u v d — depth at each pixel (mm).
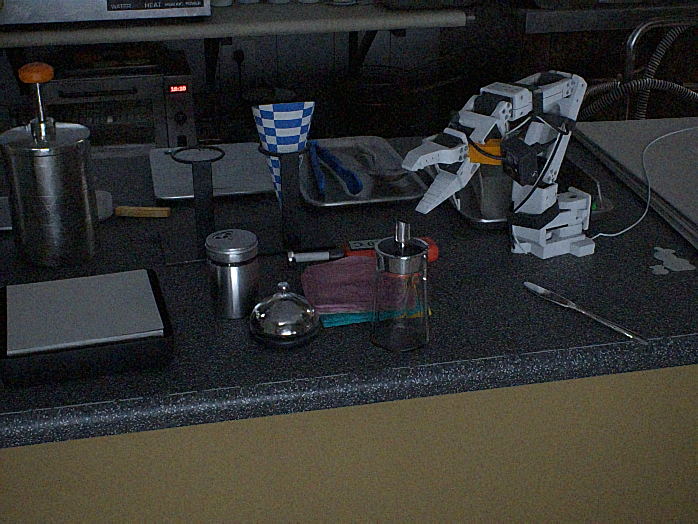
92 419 1065
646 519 1335
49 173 1324
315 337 1187
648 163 1720
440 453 1217
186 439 1132
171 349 1128
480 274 1359
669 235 1479
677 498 1331
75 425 1063
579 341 1190
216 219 1538
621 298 1293
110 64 2964
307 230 1486
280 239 1455
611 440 1267
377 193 1634
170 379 1113
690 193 1588
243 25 2833
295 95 3410
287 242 1437
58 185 1335
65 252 1374
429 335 1204
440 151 1162
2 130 3471
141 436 1118
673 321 1235
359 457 1193
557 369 1169
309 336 1178
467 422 1207
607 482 1294
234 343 1187
